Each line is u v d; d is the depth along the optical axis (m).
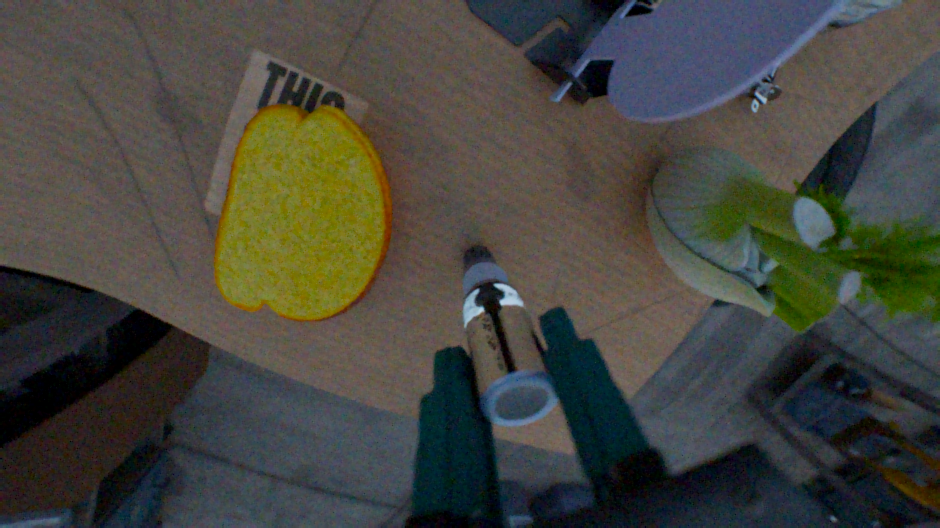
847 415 1.738
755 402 1.884
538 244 0.222
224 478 1.723
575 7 0.160
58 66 0.141
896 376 2.198
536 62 0.166
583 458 0.075
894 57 0.190
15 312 0.651
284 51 0.155
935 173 1.340
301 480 1.767
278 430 1.546
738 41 0.079
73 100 0.147
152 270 0.195
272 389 1.417
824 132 0.209
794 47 0.065
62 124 0.151
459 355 0.130
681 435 2.032
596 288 0.243
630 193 0.214
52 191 0.165
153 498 1.449
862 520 2.728
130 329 1.029
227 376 1.361
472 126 0.185
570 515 0.055
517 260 0.225
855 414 1.715
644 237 0.230
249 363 1.340
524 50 0.170
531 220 0.214
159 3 0.135
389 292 0.225
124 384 0.752
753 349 1.737
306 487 1.807
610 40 0.143
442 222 0.208
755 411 2.096
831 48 0.182
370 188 0.168
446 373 0.121
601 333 0.263
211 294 0.208
